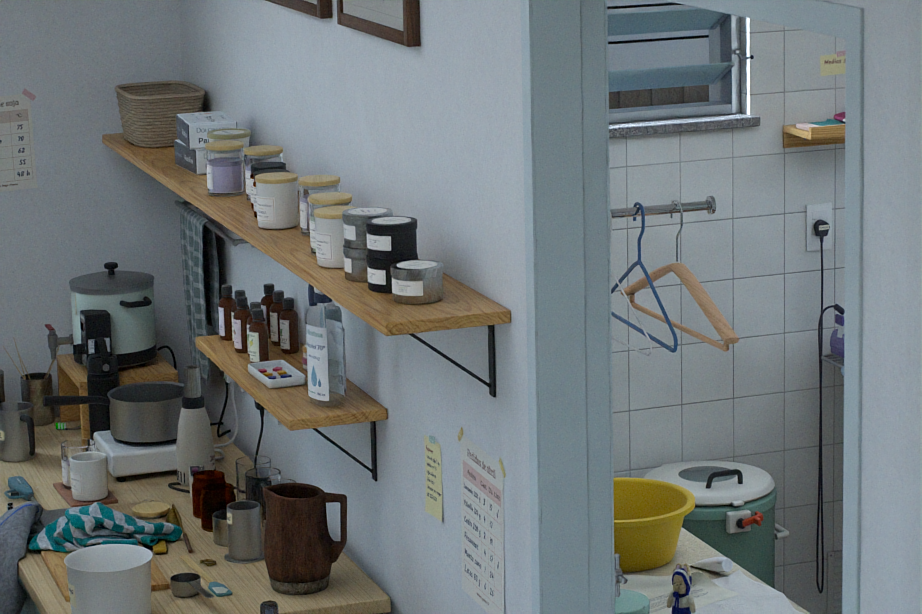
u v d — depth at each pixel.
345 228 4.262
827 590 6.917
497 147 4.025
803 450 6.824
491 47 4.012
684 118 6.569
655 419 6.658
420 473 4.552
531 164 3.874
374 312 4.034
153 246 6.122
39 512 5.172
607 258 3.944
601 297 3.952
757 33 6.567
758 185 6.642
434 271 4.080
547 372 3.941
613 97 8.608
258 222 4.764
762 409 6.760
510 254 4.010
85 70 5.992
